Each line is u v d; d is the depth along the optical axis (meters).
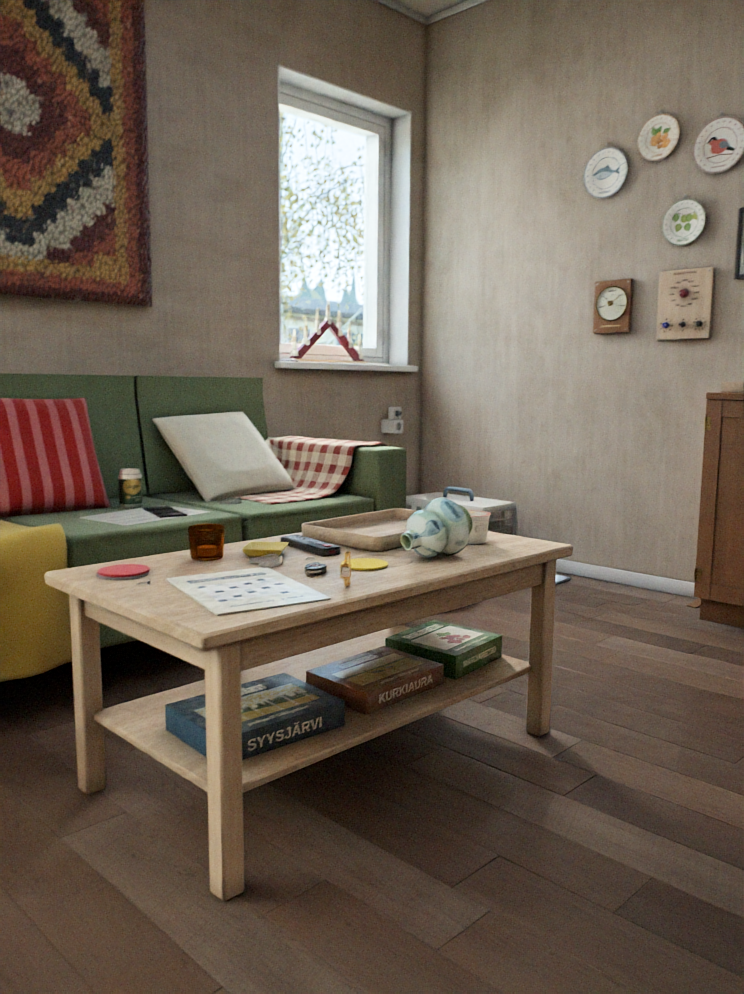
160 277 2.999
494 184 3.651
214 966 1.129
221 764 1.237
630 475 3.314
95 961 1.135
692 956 1.157
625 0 3.140
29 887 1.301
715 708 2.064
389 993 1.081
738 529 2.685
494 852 1.415
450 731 1.914
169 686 2.183
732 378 2.989
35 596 1.875
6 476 2.232
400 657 1.798
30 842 1.430
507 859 1.395
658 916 1.244
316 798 1.596
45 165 2.628
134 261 2.883
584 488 3.470
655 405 3.210
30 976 1.104
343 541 1.815
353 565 1.602
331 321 3.660
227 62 3.101
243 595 1.371
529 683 1.891
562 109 3.376
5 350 2.635
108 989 1.082
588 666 2.371
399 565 1.631
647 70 3.105
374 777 1.684
